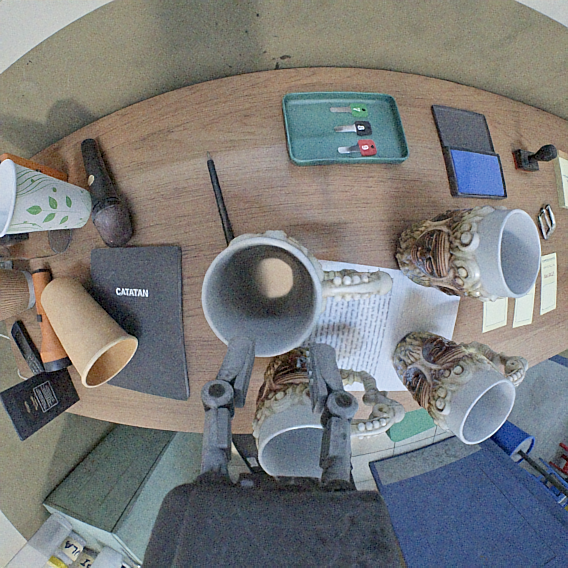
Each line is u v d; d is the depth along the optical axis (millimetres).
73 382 296
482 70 189
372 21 154
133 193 259
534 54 127
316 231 261
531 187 241
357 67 237
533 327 267
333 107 238
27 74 118
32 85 134
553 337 269
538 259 117
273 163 253
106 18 106
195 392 287
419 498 769
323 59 224
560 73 134
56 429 468
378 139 242
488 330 268
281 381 183
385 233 259
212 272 122
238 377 89
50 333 248
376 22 154
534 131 227
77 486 407
